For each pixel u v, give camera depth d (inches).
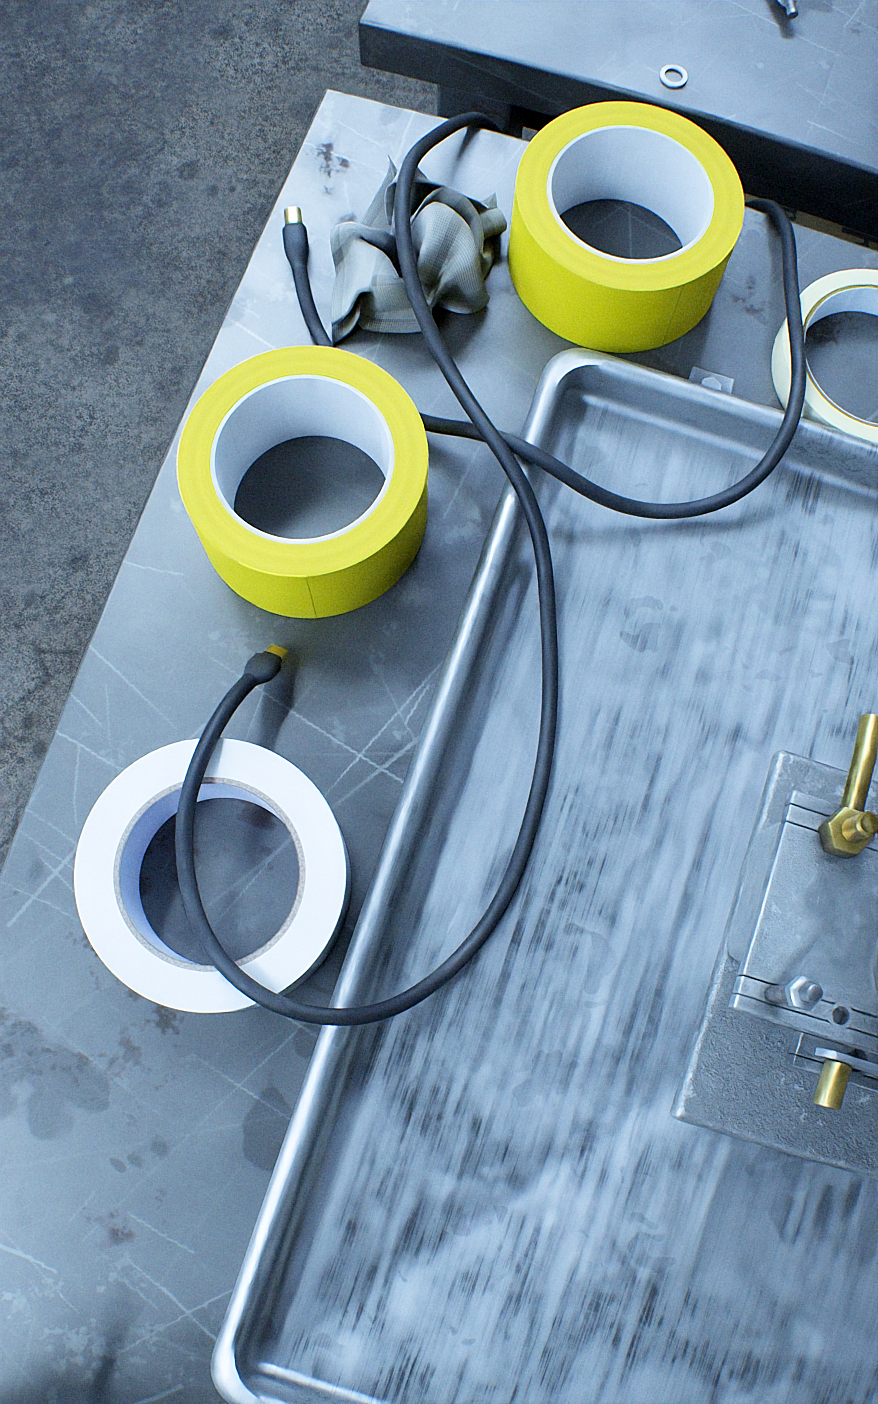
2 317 63.54
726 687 22.99
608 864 22.33
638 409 23.97
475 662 22.84
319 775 22.80
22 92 66.57
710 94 25.90
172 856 22.48
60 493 61.51
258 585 21.92
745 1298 20.80
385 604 23.45
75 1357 20.67
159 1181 21.33
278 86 66.58
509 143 25.56
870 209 26.79
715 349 24.59
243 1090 21.66
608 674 23.03
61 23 67.62
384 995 21.84
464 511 23.83
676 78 25.98
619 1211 21.11
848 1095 18.46
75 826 22.58
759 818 19.37
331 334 24.58
